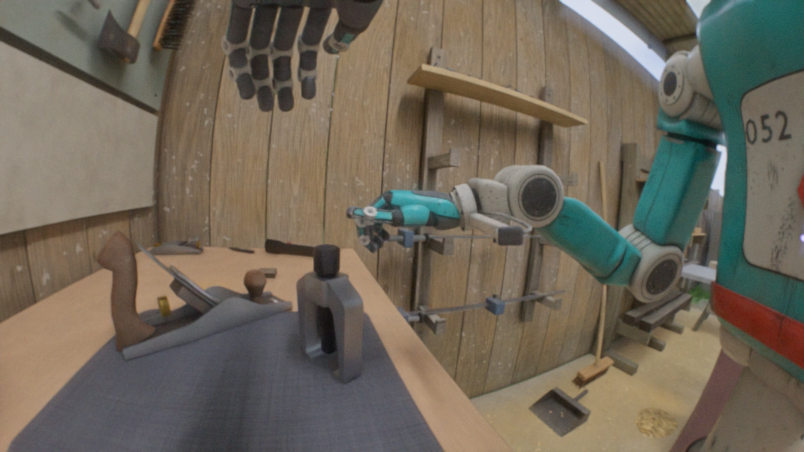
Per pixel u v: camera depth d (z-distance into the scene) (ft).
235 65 0.309
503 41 3.573
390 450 0.538
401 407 0.697
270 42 0.368
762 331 0.294
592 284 5.143
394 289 3.451
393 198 0.768
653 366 4.617
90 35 0.733
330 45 0.406
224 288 1.114
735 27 0.273
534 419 3.652
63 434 0.198
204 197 2.477
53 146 0.695
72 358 0.435
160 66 1.774
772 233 0.301
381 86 3.038
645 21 5.225
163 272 1.447
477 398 4.256
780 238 0.275
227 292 1.129
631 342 5.843
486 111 3.608
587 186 4.638
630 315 4.912
